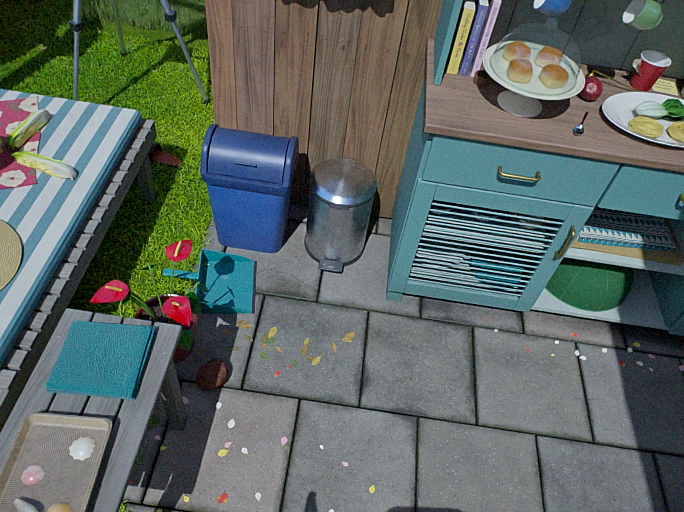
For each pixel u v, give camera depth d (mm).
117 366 1395
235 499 1669
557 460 1852
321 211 2071
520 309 2100
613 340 2188
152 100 2834
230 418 1827
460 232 1835
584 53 1791
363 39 1855
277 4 1801
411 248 1915
